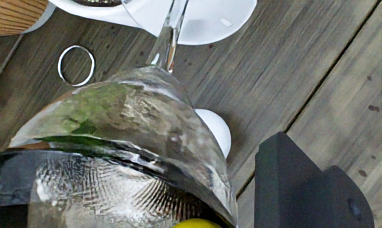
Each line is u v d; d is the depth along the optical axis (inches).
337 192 5.38
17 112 21.99
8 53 22.16
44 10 20.96
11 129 22.06
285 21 18.87
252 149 19.16
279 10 18.94
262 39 19.10
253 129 19.16
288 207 5.22
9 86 22.12
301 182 5.67
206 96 19.67
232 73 19.40
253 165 19.15
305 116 18.64
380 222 17.86
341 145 18.28
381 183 17.87
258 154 5.92
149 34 20.34
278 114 18.91
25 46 21.92
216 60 19.58
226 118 19.45
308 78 18.62
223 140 18.24
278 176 5.38
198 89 19.76
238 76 19.34
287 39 18.85
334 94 18.36
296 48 18.75
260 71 19.11
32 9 20.14
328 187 5.37
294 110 18.75
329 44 18.43
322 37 18.50
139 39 20.45
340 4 18.33
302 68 18.69
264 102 19.06
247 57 19.25
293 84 18.77
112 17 16.01
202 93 19.72
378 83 17.94
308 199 5.46
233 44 19.40
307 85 18.63
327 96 18.43
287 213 5.15
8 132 22.11
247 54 19.25
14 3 19.08
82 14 15.92
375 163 17.94
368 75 18.04
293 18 18.79
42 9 20.77
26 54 21.90
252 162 19.16
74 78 21.23
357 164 18.11
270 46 19.02
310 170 5.97
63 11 21.42
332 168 5.58
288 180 5.48
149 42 20.34
